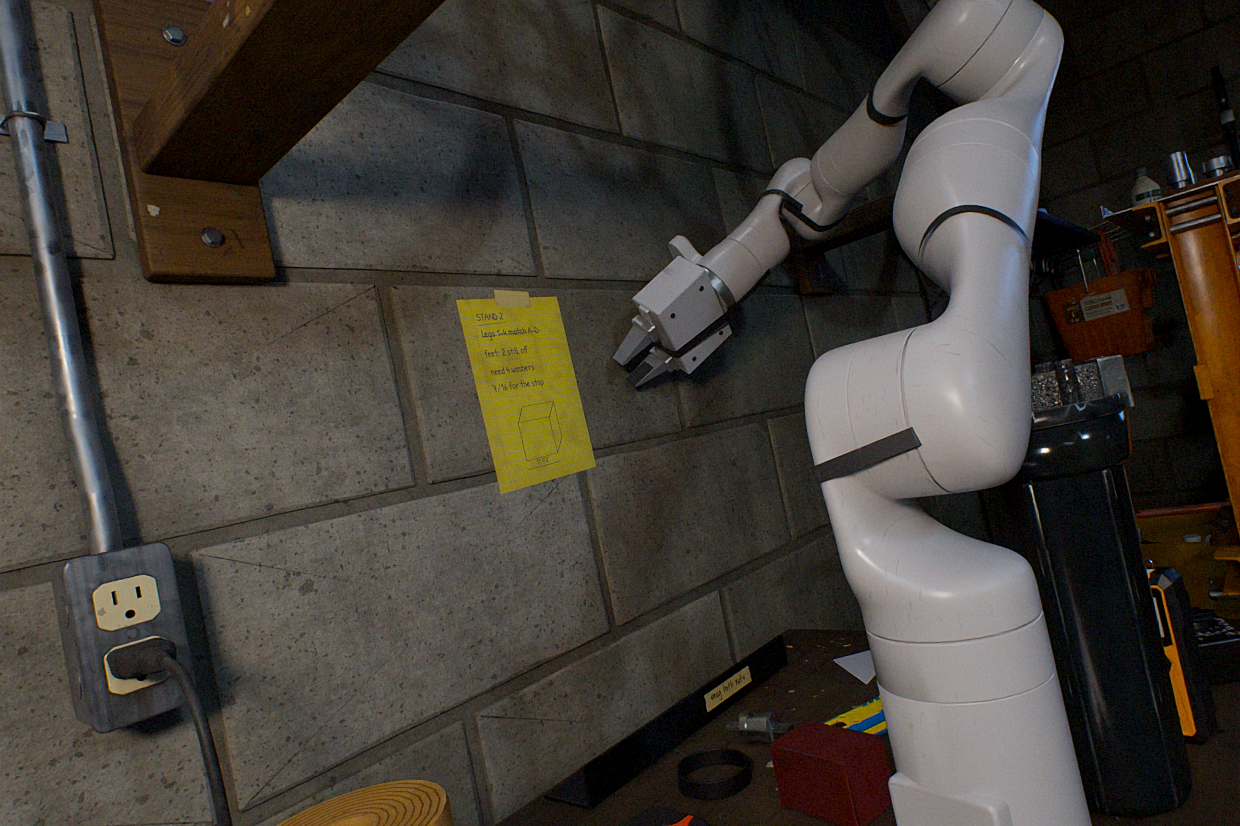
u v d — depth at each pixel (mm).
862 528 398
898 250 1690
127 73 542
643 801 654
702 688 797
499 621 718
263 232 595
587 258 906
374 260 689
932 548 397
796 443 1196
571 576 795
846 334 1406
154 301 548
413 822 300
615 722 804
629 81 1037
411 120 749
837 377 399
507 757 697
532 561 760
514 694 717
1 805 439
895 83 680
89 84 546
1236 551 1336
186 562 536
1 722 446
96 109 546
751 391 1125
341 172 680
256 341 597
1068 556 490
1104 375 506
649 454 925
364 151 702
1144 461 2873
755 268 892
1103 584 485
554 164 893
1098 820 496
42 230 488
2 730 445
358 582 622
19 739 450
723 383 1074
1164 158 1349
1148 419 2850
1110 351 2520
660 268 1012
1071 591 490
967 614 365
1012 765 362
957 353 360
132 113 540
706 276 859
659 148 1070
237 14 411
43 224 489
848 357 404
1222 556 1324
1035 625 373
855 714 692
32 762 453
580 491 828
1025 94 551
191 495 543
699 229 1101
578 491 825
